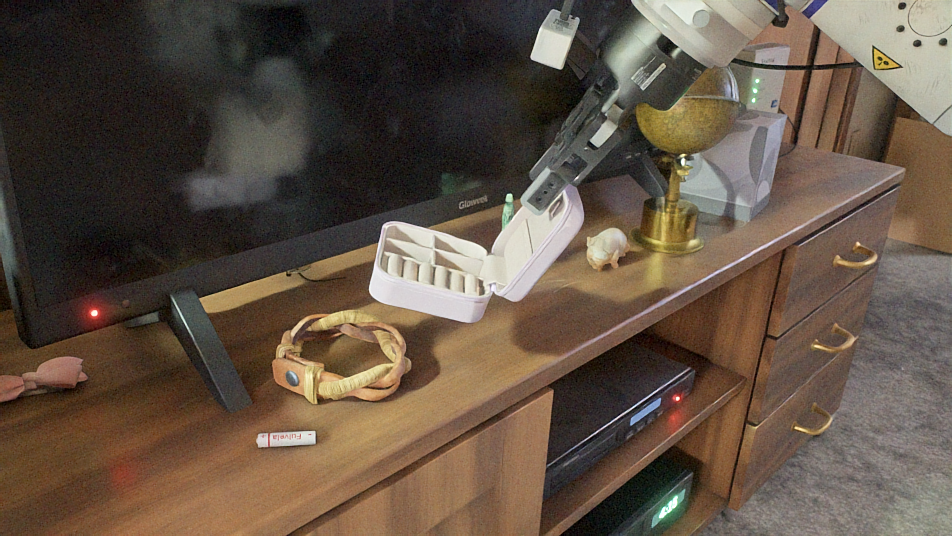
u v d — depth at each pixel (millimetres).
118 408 632
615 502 1168
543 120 951
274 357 716
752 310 1198
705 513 1290
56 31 531
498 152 908
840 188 1293
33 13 518
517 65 884
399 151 794
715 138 937
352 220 778
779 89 1523
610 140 560
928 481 1540
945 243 2702
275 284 858
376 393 646
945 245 2704
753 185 1098
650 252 994
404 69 765
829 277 1284
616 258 930
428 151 825
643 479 1221
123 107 580
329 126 721
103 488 544
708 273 941
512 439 716
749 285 1190
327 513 574
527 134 937
